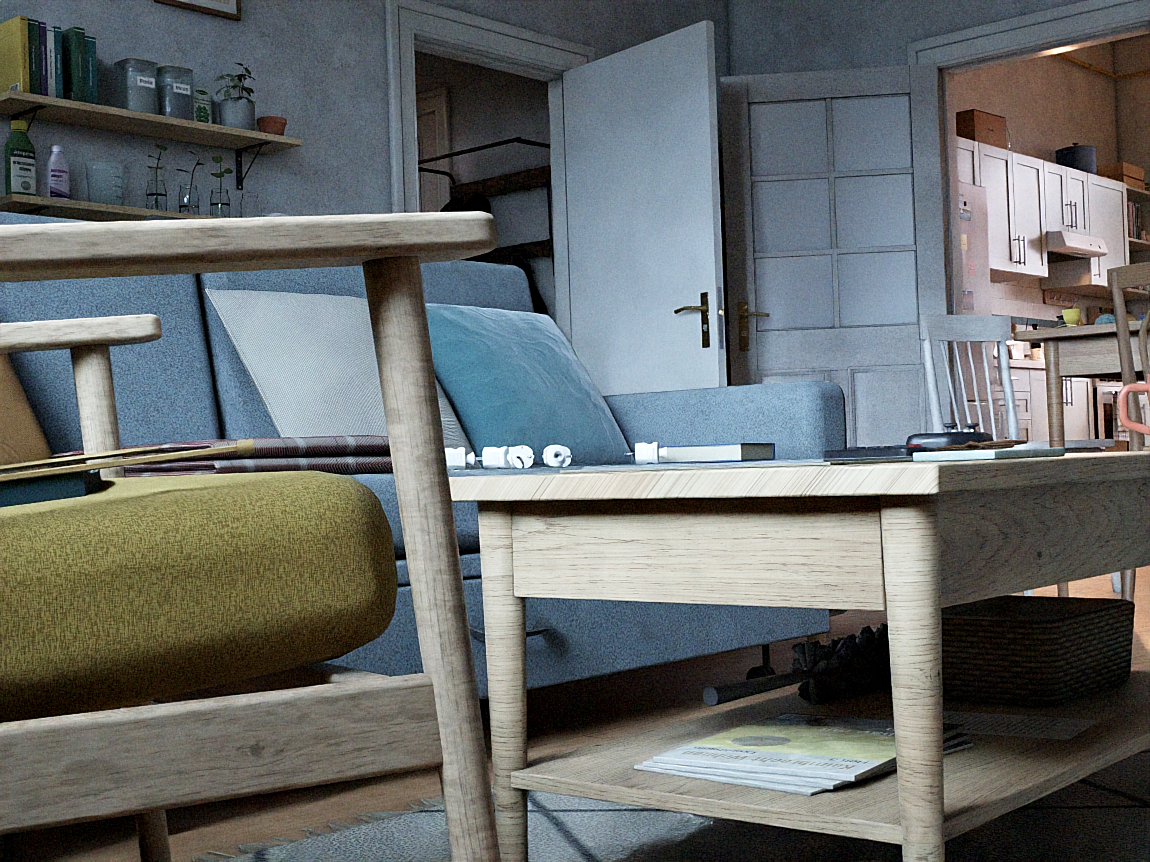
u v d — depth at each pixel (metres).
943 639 1.828
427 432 0.834
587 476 1.386
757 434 2.995
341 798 2.037
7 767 0.712
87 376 1.303
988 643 1.792
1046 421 8.473
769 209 6.641
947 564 1.258
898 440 6.541
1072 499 1.461
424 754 0.833
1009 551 1.350
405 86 5.804
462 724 0.837
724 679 3.017
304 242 0.784
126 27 4.937
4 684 0.748
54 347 1.288
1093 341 4.027
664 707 2.699
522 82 7.011
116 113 4.672
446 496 0.840
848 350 6.572
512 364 3.002
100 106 4.632
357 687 0.814
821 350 6.586
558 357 3.112
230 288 2.763
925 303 6.536
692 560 1.360
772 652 3.409
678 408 3.126
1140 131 10.708
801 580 1.288
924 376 6.531
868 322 6.581
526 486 1.433
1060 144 10.119
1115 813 1.784
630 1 6.847
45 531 0.772
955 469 1.188
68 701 0.771
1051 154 10.011
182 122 4.846
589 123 6.356
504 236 7.096
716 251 5.780
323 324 2.721
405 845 1.746
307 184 5.457
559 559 1.461
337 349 2.689
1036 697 1.760
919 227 6.544
